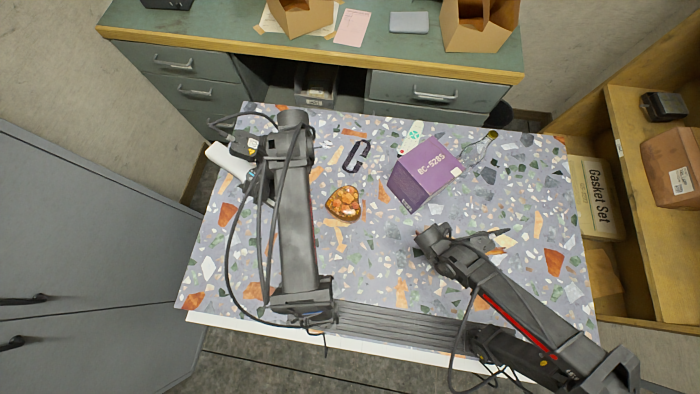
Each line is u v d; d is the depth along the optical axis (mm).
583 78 1532
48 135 917
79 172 669
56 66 910
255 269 837
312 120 1035
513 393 1343
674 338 979
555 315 391
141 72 1213
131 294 894
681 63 983
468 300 793
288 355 1423
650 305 1061
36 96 868
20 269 578
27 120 855
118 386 899
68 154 638
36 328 627
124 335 891
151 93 1318
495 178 932
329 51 937
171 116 1475
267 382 1382
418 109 1124
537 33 1334
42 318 636
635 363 332
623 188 1241
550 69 1513
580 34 1302
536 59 1469
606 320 967
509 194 909
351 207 835
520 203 897
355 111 1361
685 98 1050
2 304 526
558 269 819
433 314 781
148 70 1189
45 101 894
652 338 1047
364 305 766
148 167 1370
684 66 992
